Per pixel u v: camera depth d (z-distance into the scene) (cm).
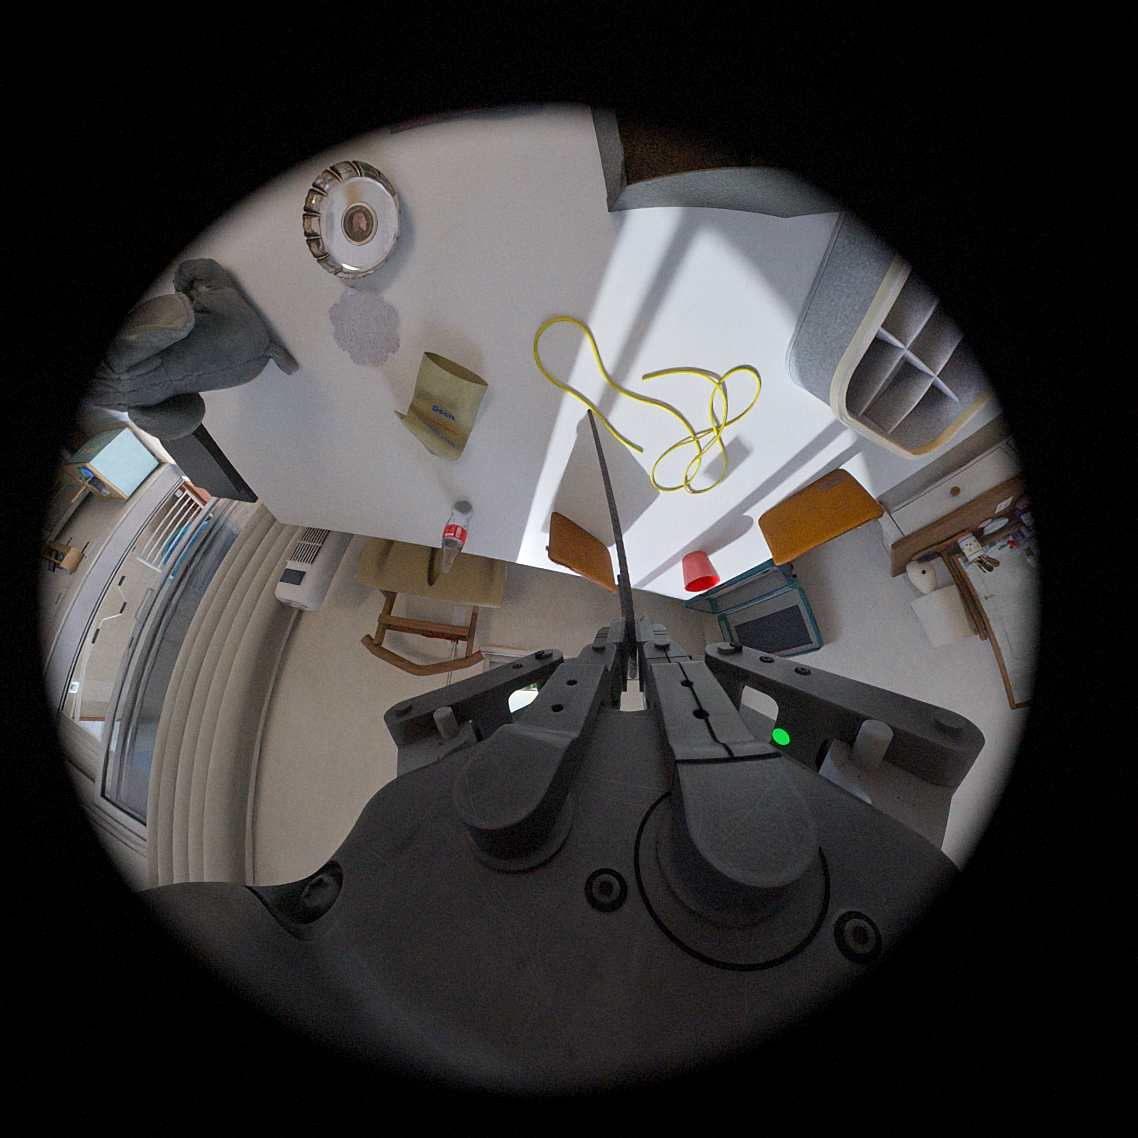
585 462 36.5
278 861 32.7
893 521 33.4
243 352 9.2
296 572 50.5
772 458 28.5
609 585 52.6
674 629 142.5
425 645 88.2
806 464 27.0
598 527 52.3
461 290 13.8
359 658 76.6
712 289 11.0
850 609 65.1
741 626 121.9
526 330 18.5
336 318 13.2
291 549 66.9
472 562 75.7
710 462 32.7
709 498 40.2
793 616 91.6
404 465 36.6
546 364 22.4
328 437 28.5
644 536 54.0
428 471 38.3
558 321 17.3
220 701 38.9
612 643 7.5
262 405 19.4
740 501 39.2
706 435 28.4
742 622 121.5
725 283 9.9
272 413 21.3
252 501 67.3
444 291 13.7
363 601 85.3
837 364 8.7
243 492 61.2
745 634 118.9
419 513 48.9
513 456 36.0
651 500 43.1
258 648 53.4
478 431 31.5
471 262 11.2
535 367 22.8
